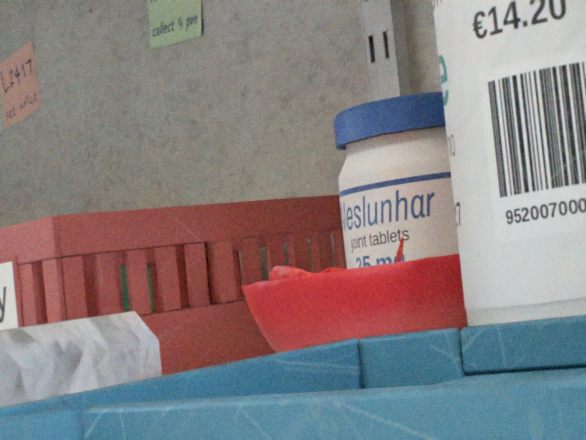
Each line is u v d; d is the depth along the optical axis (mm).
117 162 985
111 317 479
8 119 1105
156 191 949
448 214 553
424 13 744
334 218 687
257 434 229
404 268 423
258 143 860
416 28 749
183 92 919
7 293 582
